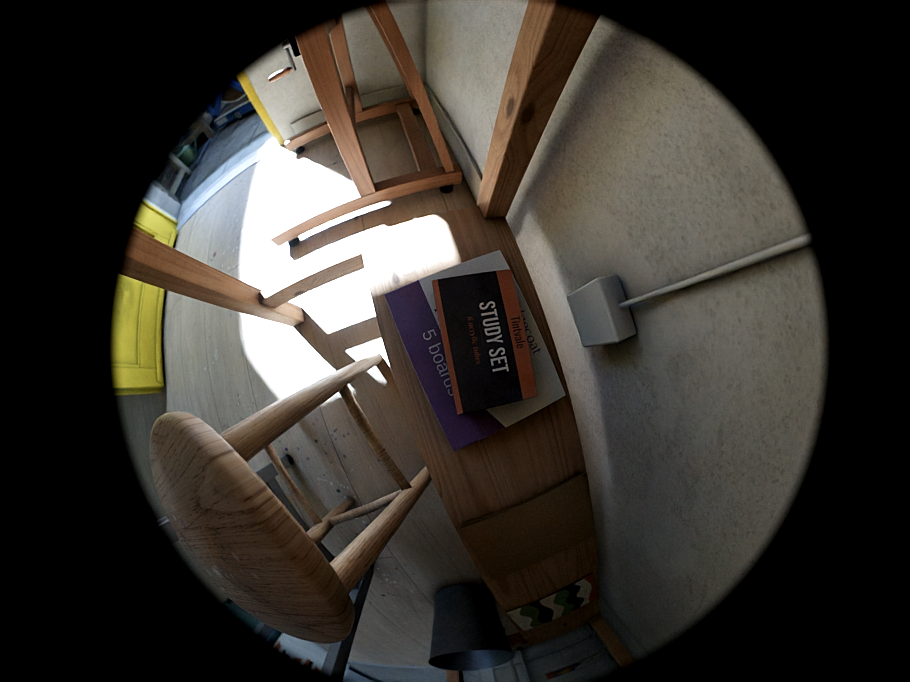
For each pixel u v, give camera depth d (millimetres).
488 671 345
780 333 62
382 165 581
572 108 164
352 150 326
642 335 233
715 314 128
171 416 70
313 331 529
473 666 225
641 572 244
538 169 297
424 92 246
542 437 361
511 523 333
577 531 344
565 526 342
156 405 379
